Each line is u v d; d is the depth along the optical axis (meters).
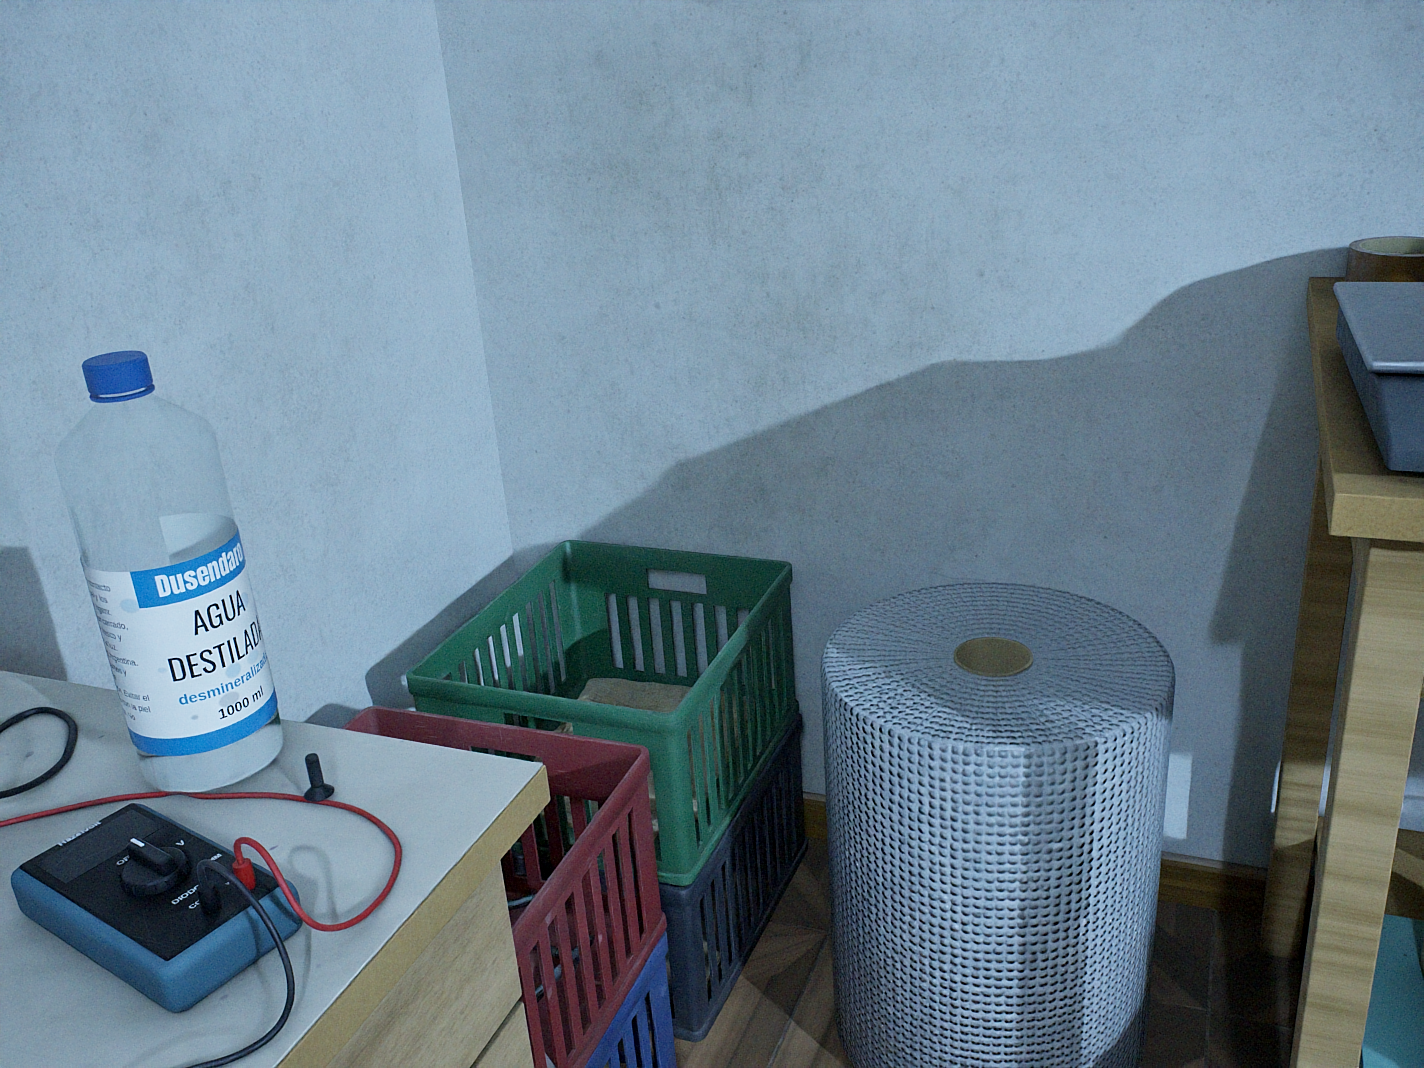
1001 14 1.396
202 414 1.323
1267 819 1.649
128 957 0.593
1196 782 1.665
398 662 1.681
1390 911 1.417
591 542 1.830
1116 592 1.604
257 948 0.615
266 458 1.416
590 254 1.689
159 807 0.749
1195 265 1.422
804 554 1.747
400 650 1.683
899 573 1.705
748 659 1.595
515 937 1.077
